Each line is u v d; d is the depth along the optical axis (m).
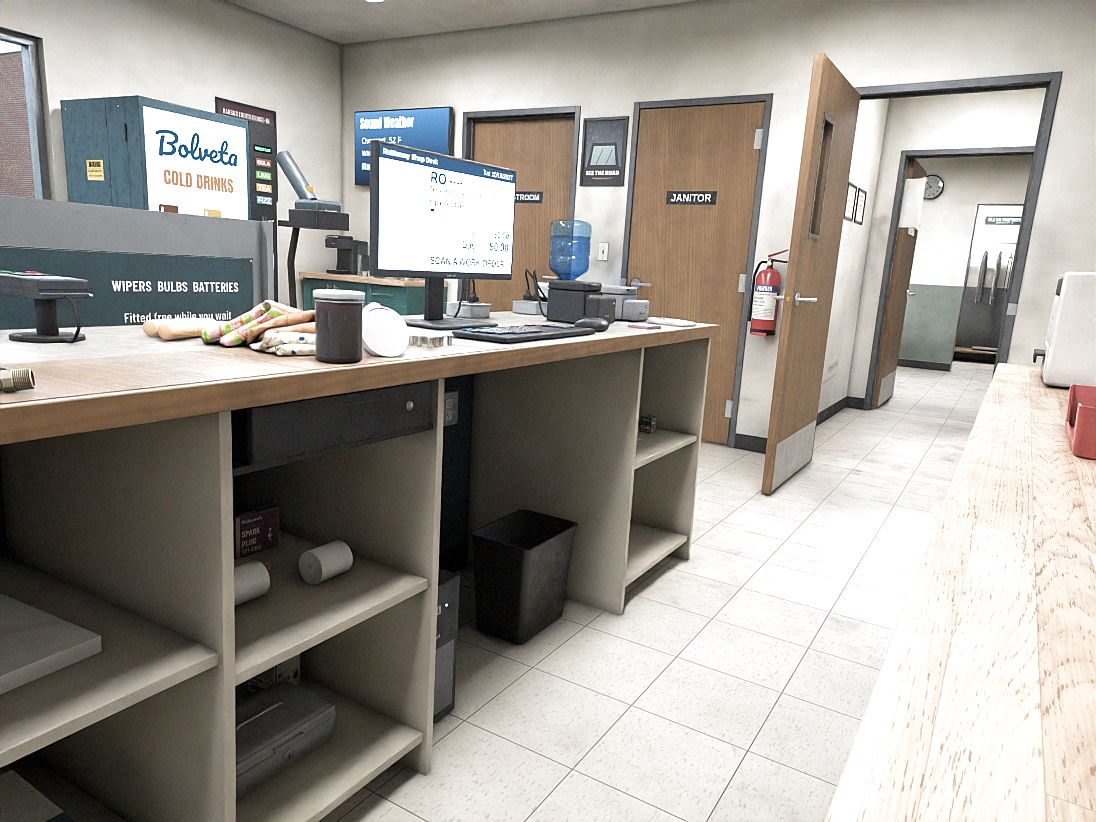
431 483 1.542
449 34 5.620
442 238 2.034
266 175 4.815
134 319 2.721
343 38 5.975
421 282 5.673
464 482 2.692
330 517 1.711
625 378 2.342
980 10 3.946
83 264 2.554
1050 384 1.620
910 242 6.901
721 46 4.624
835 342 5.942
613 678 2.092
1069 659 0.436
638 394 2.330
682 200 4.869
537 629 2.299
